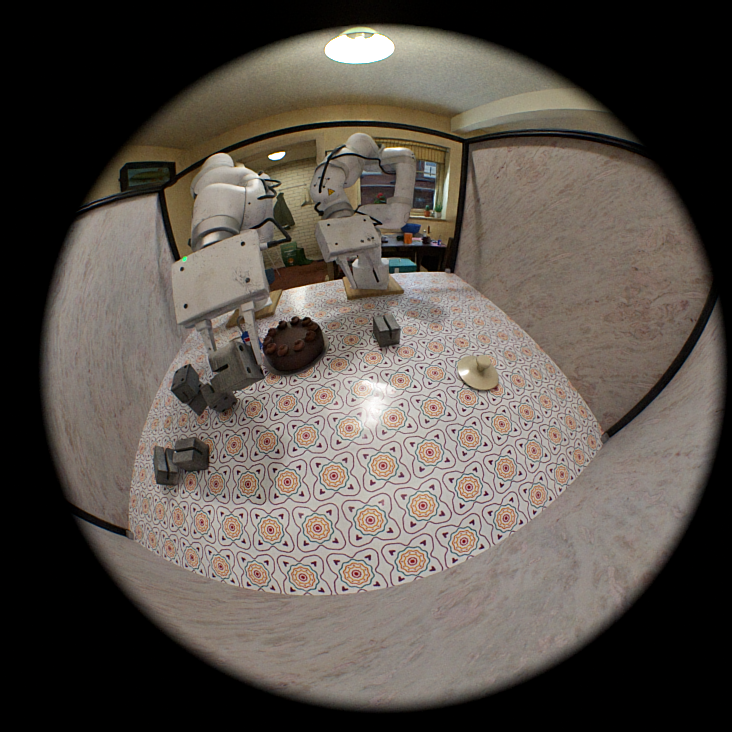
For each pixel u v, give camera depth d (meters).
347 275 0.391
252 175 0.164
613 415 0.229
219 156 0.124
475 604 0.060
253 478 0.236
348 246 0.363
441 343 0.455
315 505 0.221
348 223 0.357
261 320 0.543
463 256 0.704
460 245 0.696
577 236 0.230
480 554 0.160
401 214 0.428
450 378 0.381
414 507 0.223
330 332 0.484
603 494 0.088
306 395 0.352
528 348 0.452
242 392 0.351
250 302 0.200
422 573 0.155
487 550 0.162
